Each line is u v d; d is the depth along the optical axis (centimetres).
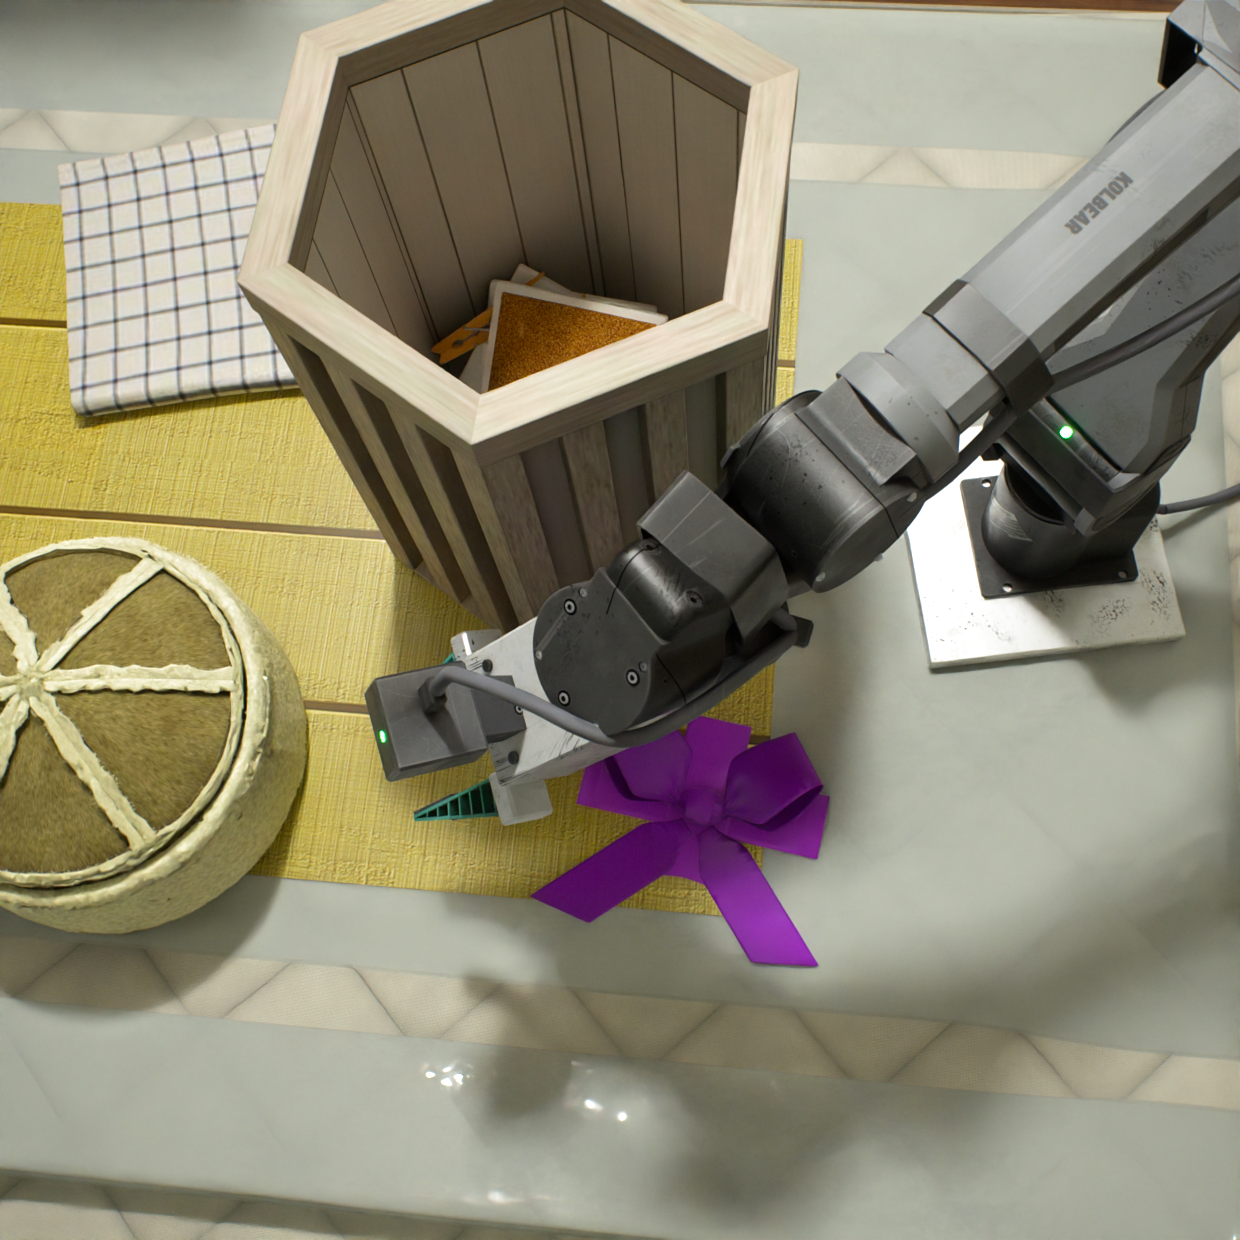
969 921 85.1
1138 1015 82.8
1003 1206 79.9
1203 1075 81.5
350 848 88.3
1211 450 94.2
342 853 88.3
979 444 56.9
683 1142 81.9
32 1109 84.6
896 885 86.0
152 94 108.8
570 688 56.4
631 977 85.1
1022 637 89.5
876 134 103.9
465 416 61.6
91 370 98.4
